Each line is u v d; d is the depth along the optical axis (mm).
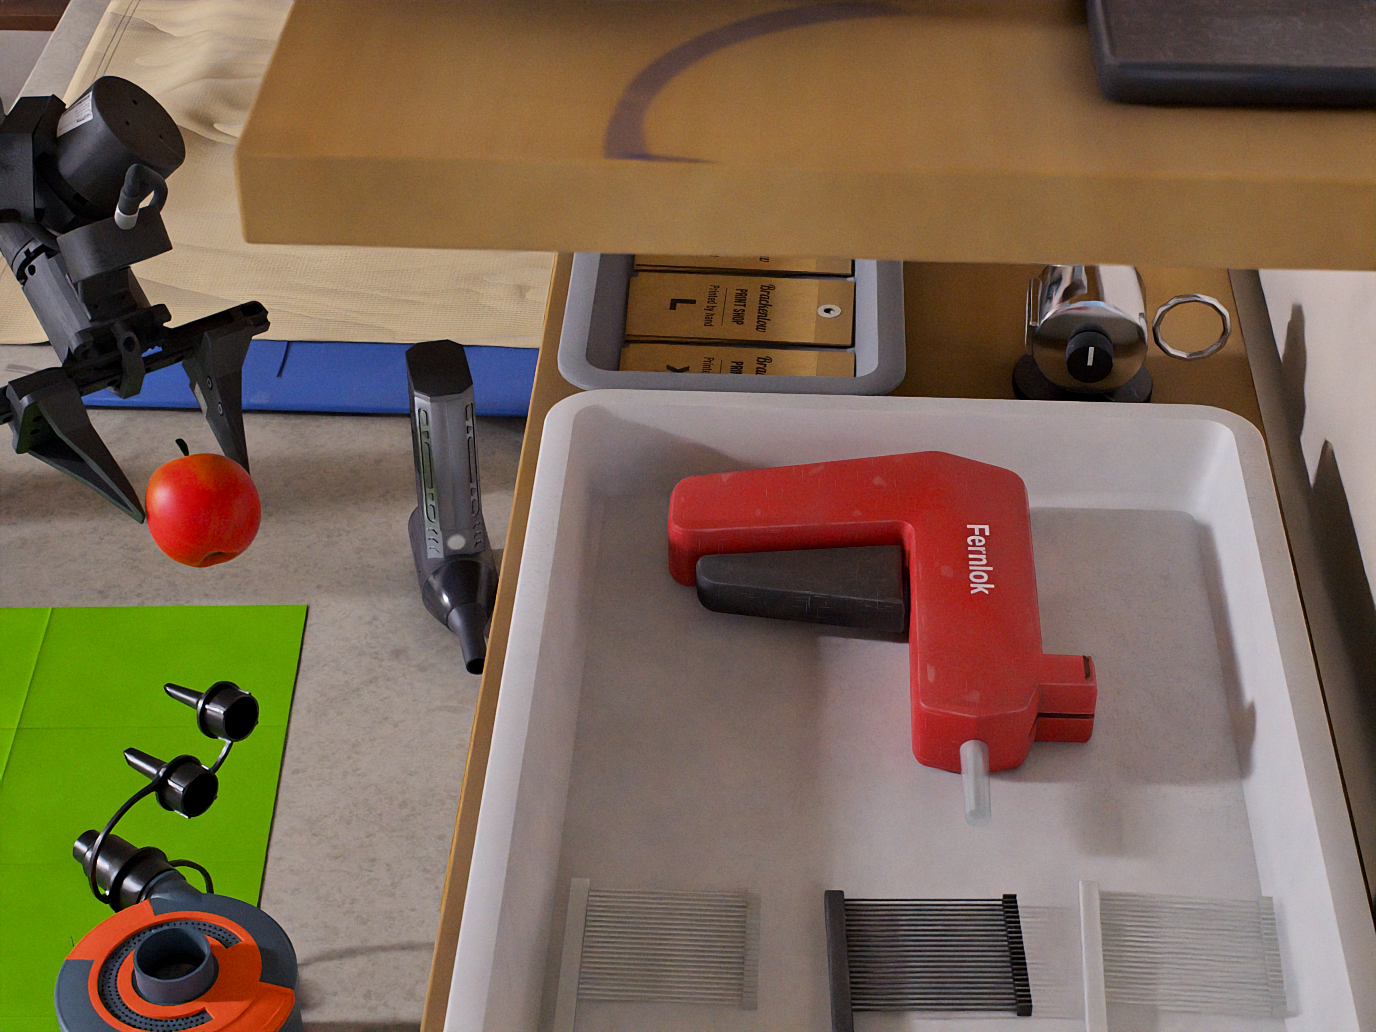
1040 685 767
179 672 1428
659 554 859
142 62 2013
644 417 876
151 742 1382
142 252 1292
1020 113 445
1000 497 840
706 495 841
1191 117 443
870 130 440
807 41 467
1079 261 439
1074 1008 697
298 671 1430
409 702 1409
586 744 783
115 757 1372
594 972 708
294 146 436
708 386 893
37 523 1540
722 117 444
